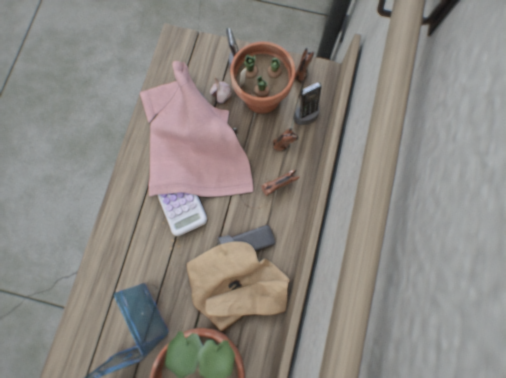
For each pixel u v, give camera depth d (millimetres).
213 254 751
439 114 284
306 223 786
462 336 185
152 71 897
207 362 514
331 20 1227
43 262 1630
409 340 240
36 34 1884
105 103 1795
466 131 234
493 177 193
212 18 1893
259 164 842
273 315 769
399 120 291
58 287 1605
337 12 1176
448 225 227
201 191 813
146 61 1843
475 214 201
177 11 1905
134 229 818
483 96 224
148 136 860
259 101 732
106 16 1903
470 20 271
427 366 211
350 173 573
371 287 265
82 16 1904
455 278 205
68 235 1655
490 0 248
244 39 1864
